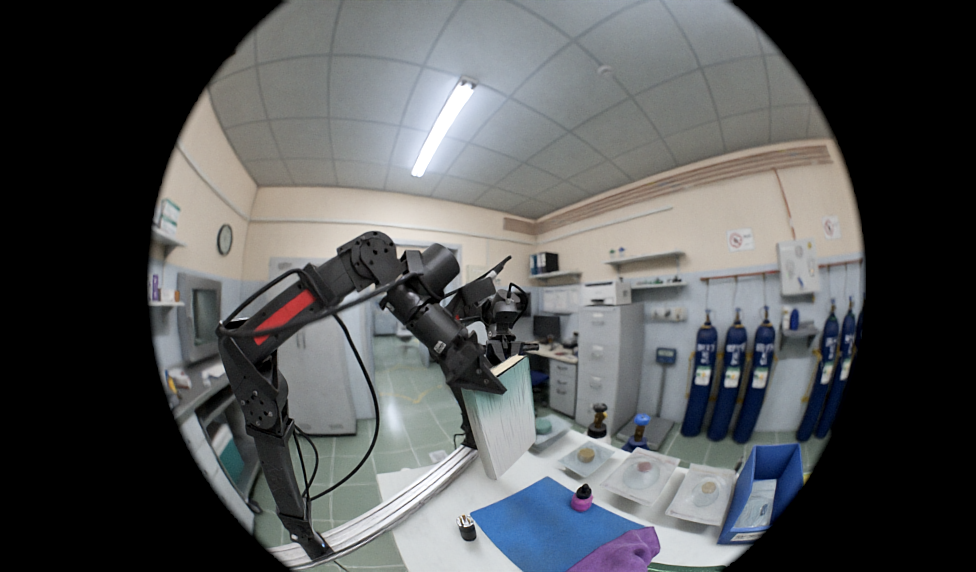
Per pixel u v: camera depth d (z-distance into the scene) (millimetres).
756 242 1045
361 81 751
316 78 553
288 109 646
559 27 553
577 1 360
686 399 1535
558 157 1849
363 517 207
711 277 1418
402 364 4245
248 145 659
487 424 268
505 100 1152
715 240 1420
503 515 314
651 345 1978
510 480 452
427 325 262
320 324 1490
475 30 586
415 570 115
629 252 2253
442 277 293
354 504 682
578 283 2872
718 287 1405
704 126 972
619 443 1516
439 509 320
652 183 1915
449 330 271
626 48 593
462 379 255
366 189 2138
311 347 1409
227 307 874
